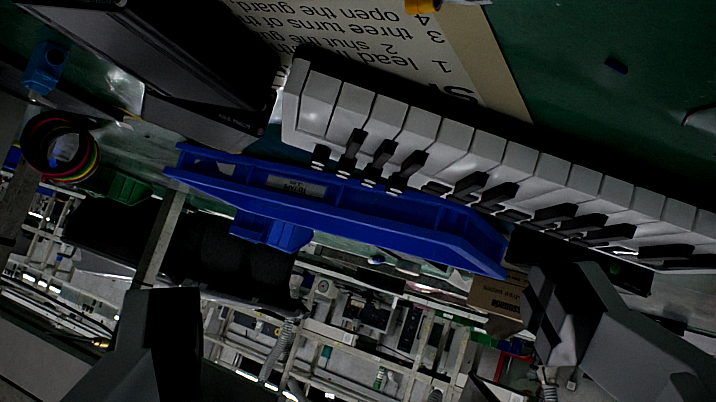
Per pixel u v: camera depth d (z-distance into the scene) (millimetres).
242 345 5784
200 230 2417
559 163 361
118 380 109
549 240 625
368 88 370
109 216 2634
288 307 2782
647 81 272
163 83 387
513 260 663
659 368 125
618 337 130
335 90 350
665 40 237
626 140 343
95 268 2608
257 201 942
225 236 2533
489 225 671
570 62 278
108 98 704
